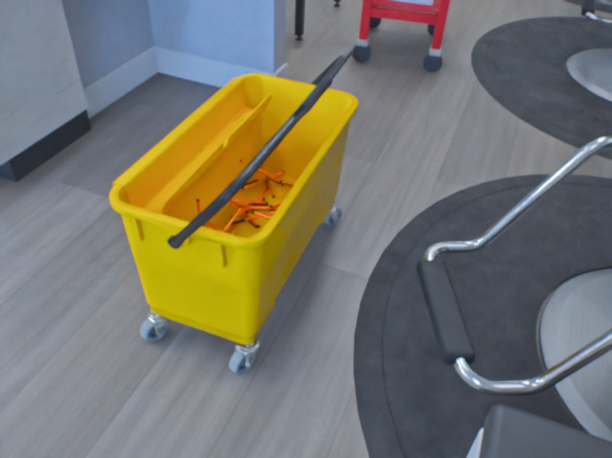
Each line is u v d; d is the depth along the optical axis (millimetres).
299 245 1079
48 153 1488
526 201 947
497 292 1207
